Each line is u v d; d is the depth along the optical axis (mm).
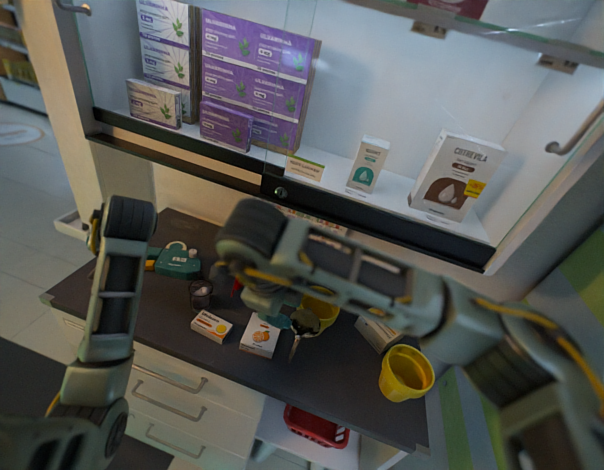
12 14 3054
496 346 273
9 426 226
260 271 294
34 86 3086
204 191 919
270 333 650
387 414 592
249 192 555
